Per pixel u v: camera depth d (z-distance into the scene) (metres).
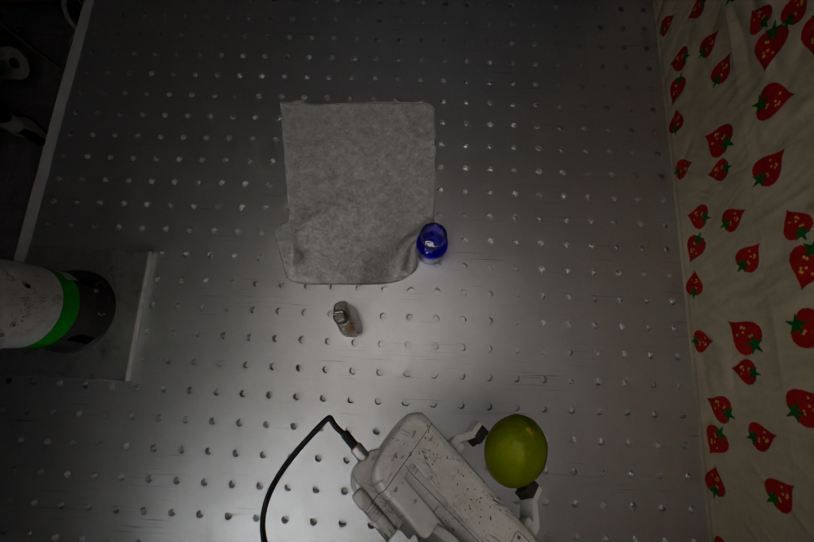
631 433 0.642
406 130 0.761
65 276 0.623
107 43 0.816
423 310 0.690
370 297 0.696
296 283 0.703
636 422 0.646
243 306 0.696
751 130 0.560
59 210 0.739
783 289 0.501
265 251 0.716
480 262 0.706
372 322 0.687
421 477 0.309
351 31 0.813
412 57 0.798
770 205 0.525
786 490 0.484
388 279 0.699
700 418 0.637
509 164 0.745
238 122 0.772
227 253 0.716
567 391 0.658
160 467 0.641
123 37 0.819
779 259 0.509
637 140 0.753
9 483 0.639
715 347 0.612
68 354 0.671
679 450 0.636
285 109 0.764
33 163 1.678
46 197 0.745
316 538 0.616
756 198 0.547
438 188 0.738
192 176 0.749
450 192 0.735
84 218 0.735
